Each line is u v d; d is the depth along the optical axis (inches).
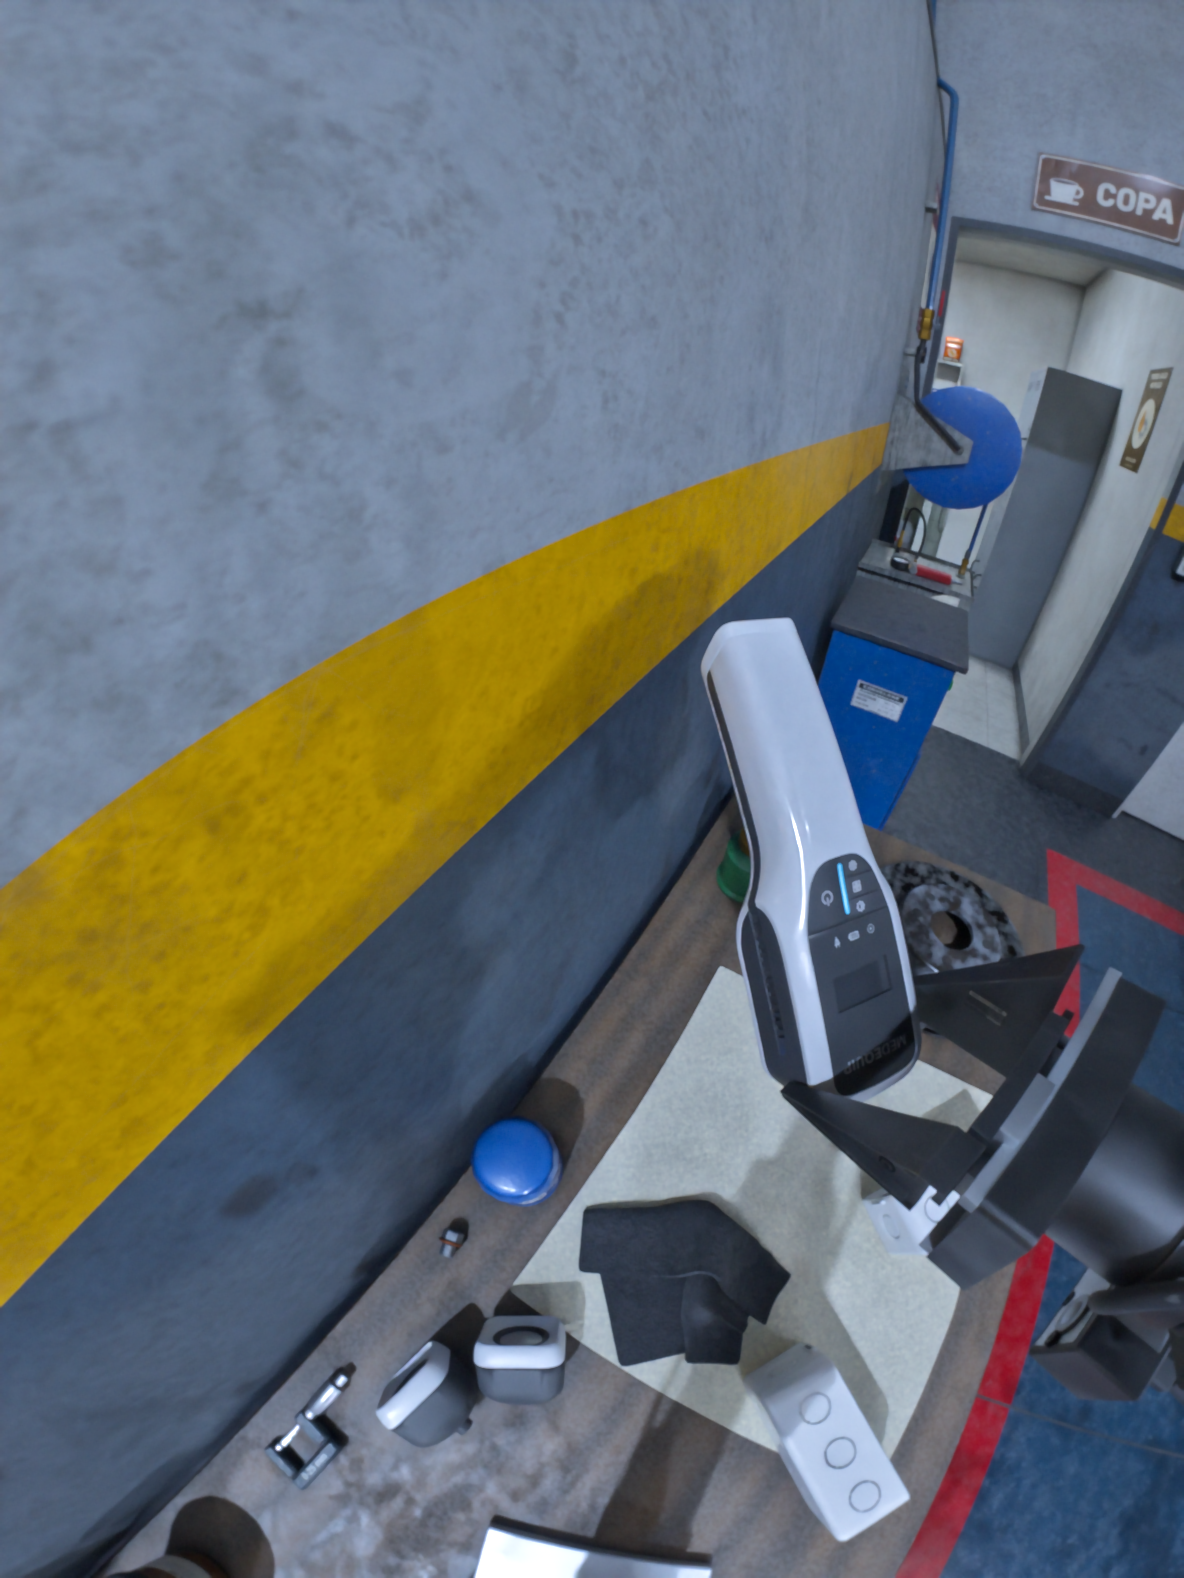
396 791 7.75
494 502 6.96
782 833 8.04
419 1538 7.47
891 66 10.98
